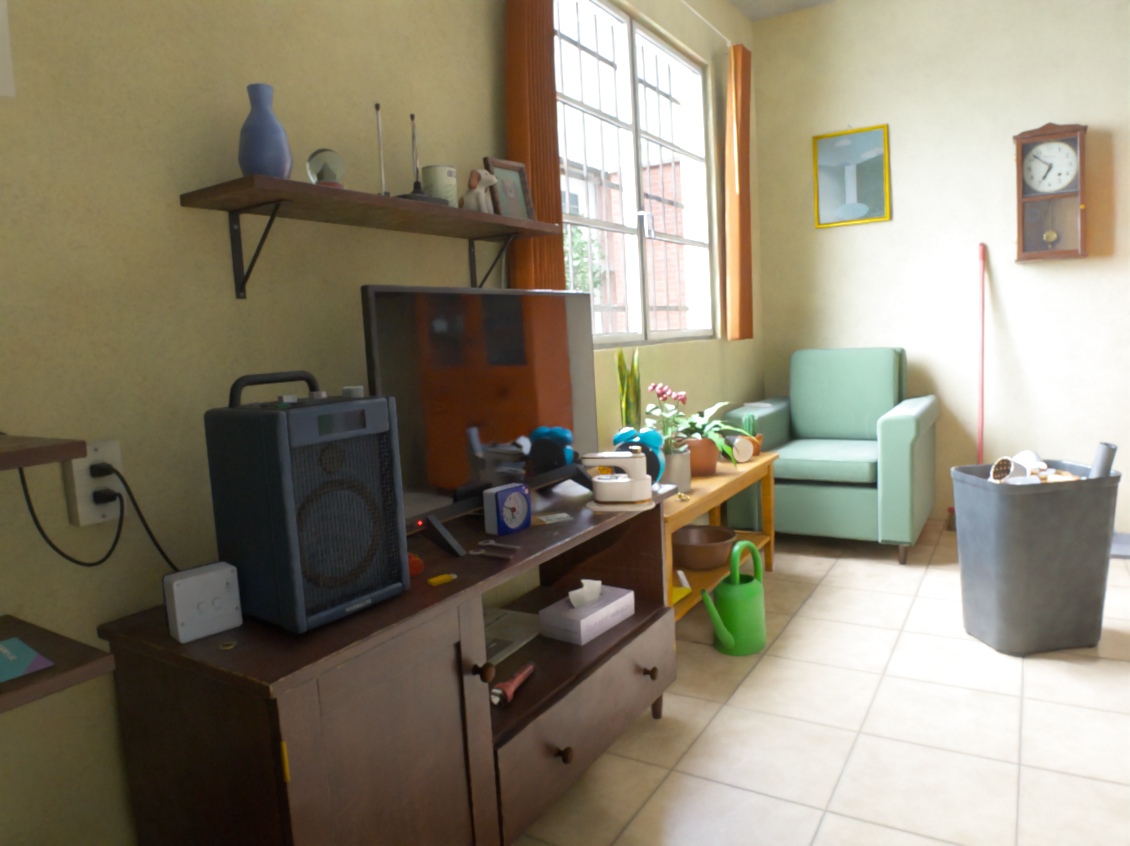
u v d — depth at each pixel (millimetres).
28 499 981
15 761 1014
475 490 1461
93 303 1105
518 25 1867
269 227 1252
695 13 3071
